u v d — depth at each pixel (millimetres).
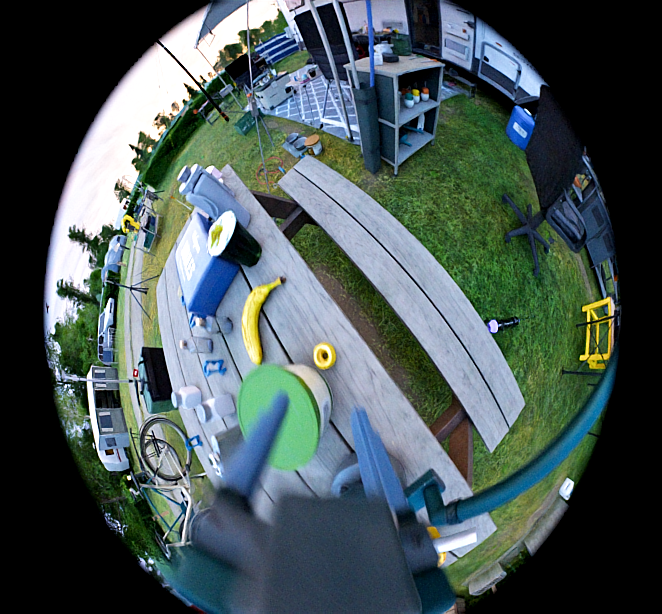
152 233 2088
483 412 435
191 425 420
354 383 304
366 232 652
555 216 297
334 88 1557
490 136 875
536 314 674
